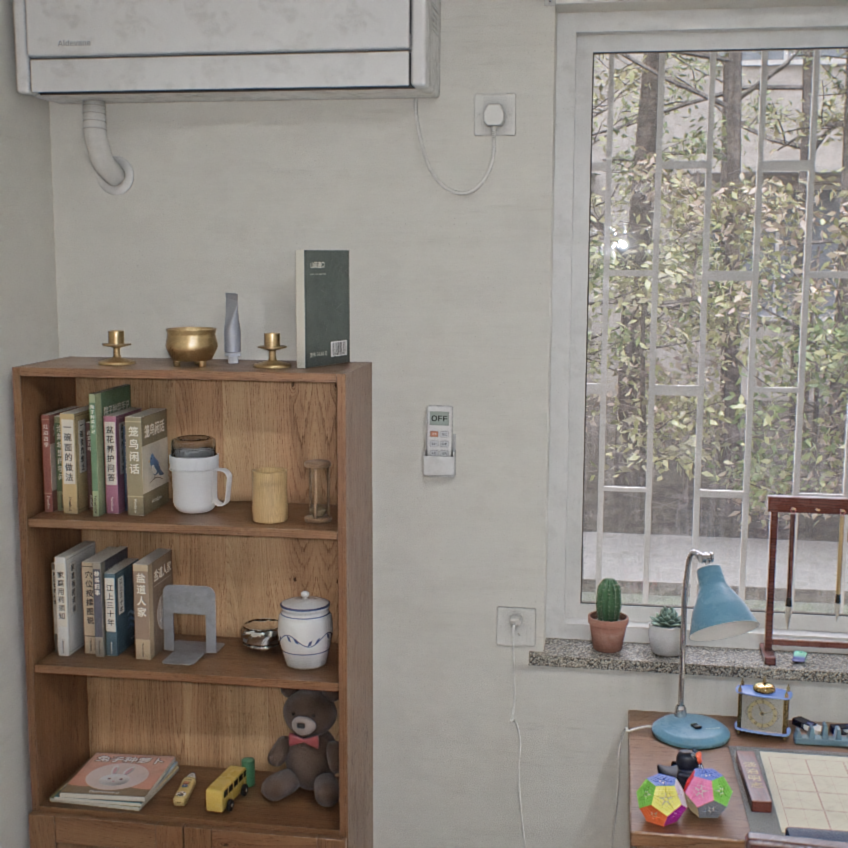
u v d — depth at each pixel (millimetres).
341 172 2567
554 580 2720
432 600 2668
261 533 2424
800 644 2591
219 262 2637
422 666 2694
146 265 2665
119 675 2518
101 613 2580
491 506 2617
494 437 2594
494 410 2586
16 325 2531
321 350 2497
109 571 2587
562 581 2717
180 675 2496
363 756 2618
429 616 2674
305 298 2432
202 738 2780
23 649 2598
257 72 2368
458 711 2695
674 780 2099
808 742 2427
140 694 2790
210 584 2724
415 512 2646
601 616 2644
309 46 2335
